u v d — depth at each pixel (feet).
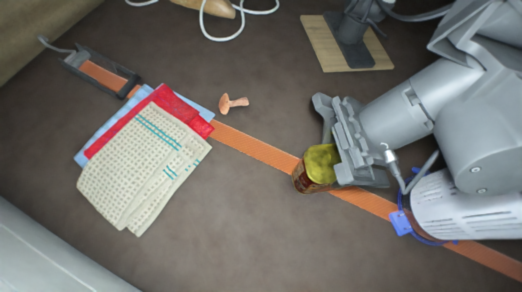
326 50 1.662
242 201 1.179
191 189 1.180
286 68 1.591
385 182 0.817
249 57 1.604
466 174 0.418
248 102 1.438
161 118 1.225
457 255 1.144
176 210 1.128
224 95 1.323
